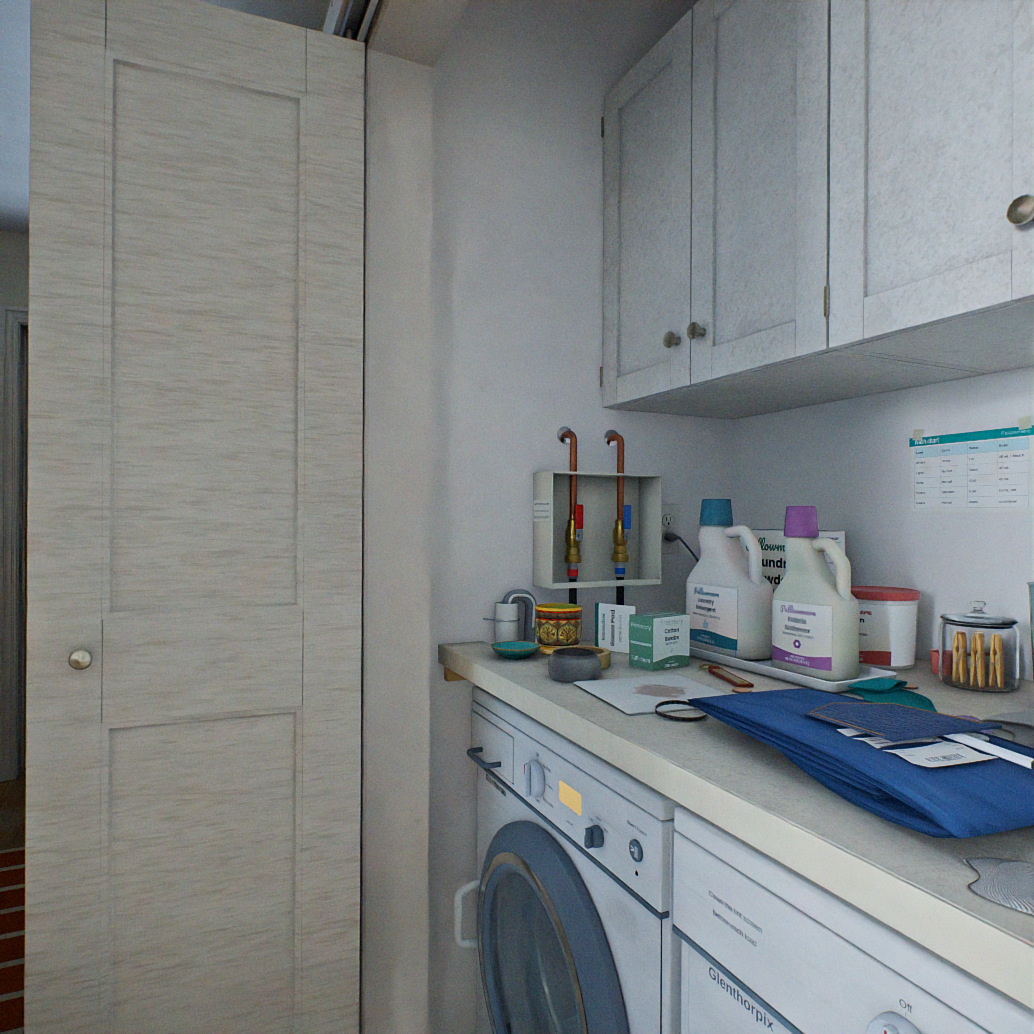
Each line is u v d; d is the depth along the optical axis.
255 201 1.157
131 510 1.091
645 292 1.431
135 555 1.093
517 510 1.480
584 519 1.545
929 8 0.884
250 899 1.155
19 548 3.138
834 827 0.576
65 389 1.050
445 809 1.412
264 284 1.162
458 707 1.424
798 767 0.715
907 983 0.532
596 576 1.558
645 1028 0.853
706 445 1.697
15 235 3.118
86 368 1.060
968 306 0.830
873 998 0.558
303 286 1.176
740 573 1.246
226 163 1.141
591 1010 0.899
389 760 1.297
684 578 1.669
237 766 1.147
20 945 1.902
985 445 1.179
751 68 1.164
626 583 1.495
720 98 1.232
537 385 1.500
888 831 0.569
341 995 1.198
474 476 1.438
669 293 1.360
